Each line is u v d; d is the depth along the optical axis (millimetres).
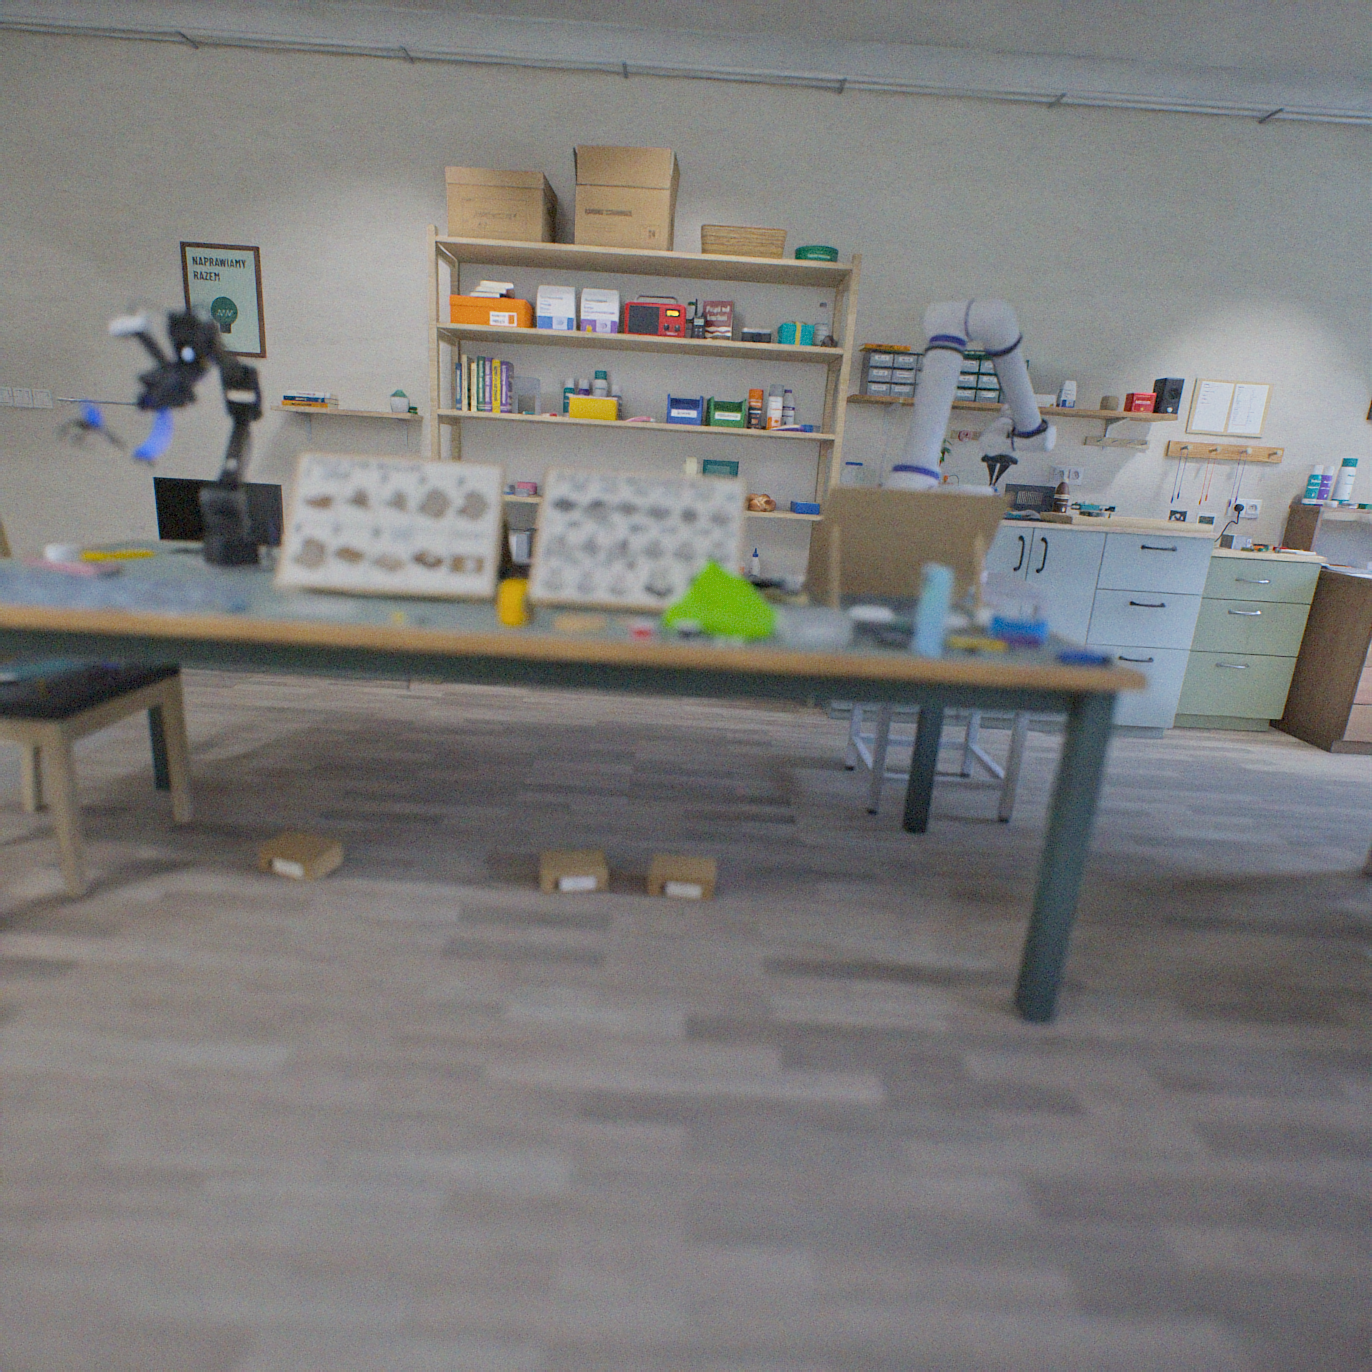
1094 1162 1331
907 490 1900
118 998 1568
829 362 3694
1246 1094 1504
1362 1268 1176
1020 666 1454
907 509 1939
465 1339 1008
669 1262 1120
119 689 1958
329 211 3601
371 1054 1466
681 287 3672
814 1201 1228
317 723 3145
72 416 3822
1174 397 3655
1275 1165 1348
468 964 1738
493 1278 1084
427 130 3521
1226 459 3847
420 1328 1017
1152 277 3664
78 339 3736
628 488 1779
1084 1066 1550
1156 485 3894
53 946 1711
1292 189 3573
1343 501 3782
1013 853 2419
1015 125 3512
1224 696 3752
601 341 3482
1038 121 3508
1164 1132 1403
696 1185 1242
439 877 2081
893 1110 1413
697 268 3469
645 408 3804
